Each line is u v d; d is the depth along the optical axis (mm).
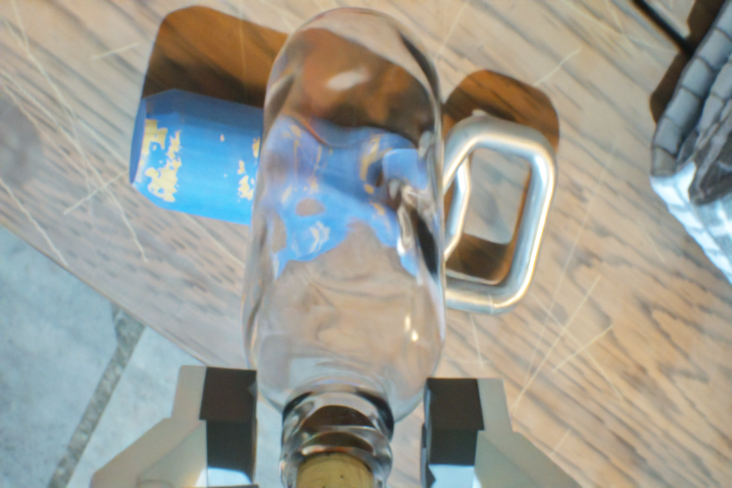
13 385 1286
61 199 382
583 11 406
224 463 212
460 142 391
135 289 395
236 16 380
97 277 391
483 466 210
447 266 418
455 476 214
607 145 420
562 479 198
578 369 440
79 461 1327
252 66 385
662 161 403
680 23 416
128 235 390
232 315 405
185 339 403
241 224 398
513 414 439
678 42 438
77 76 373
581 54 410
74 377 1300
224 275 401
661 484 462
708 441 462
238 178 361
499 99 407
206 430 209
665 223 434
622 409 449
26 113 372
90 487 190
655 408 453
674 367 450
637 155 424
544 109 412
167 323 400
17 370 1283
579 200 423
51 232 384
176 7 375
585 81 413
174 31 377
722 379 457
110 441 1327
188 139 354
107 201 385
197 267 398
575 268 430
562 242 426
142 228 390
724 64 411
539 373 437
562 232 425
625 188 426
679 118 410
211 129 358
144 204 388
